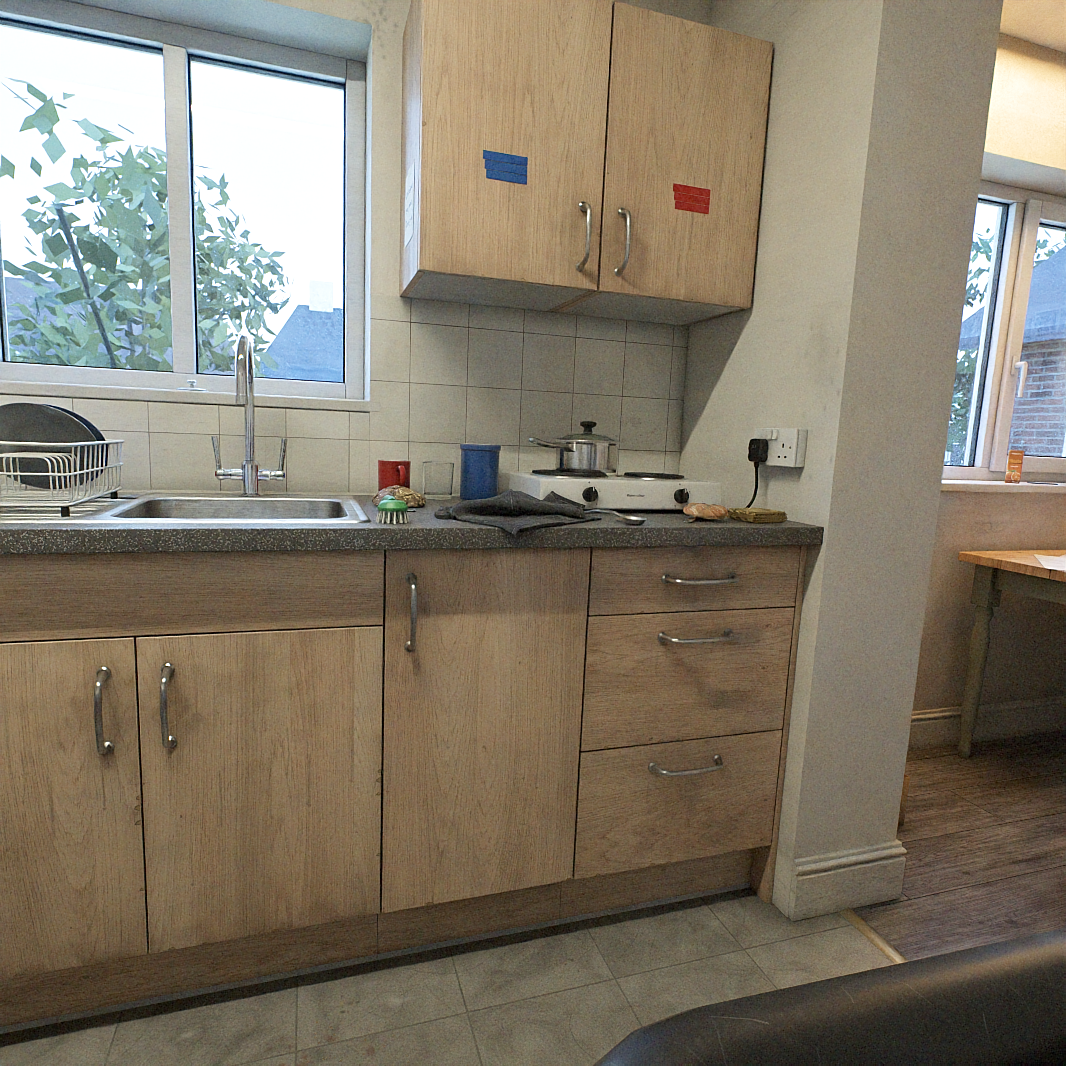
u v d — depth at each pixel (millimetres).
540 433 1857
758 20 1645
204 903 1198
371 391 1705
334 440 1695
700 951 1446
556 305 1725
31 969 1127
